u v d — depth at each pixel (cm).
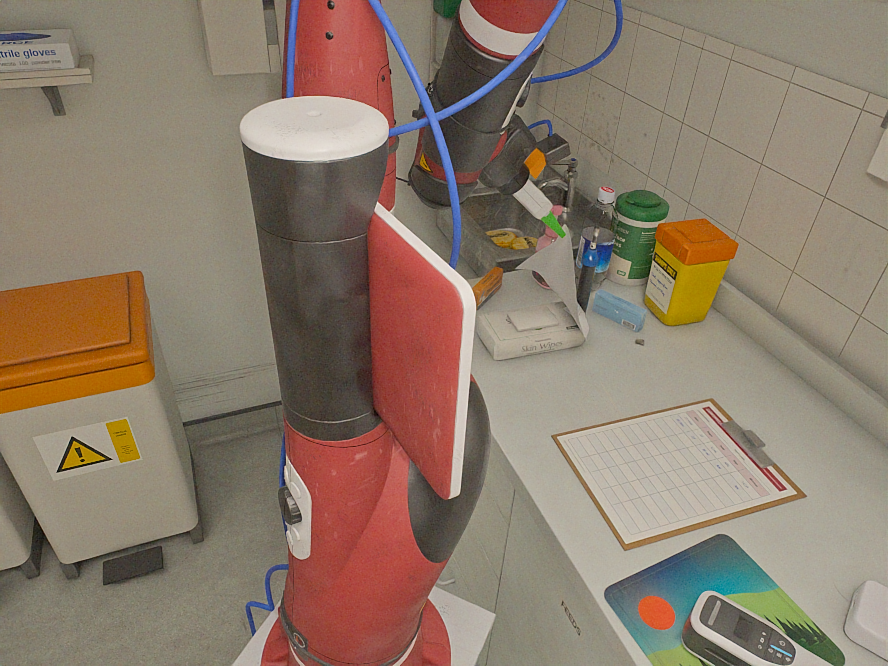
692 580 85.6
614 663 86.3
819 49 108.6
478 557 132.3
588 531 91.3
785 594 84.6
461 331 32.9
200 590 178.5
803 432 108.9
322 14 48.2
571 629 96.9
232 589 179.2
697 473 100.1
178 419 191.4
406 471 51.5
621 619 80.9
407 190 194.8
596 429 106.8
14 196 155.8
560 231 114.1
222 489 206.1
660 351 124.9
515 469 99.9
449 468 39.2
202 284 187.4
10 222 158.8
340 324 40.2
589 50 165.6
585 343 125.9
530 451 102.9
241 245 185.0
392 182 59.6
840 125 107.1
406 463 51.6
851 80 104.5
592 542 89.9
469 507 53.5
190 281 185.5
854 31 102.5
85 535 170.9
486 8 58.0
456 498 52.2
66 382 143.1
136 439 159.3
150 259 177.3
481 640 75.3
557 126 186.4
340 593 54.9
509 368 119.0
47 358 141.7
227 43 143.1
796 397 115.9
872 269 106.9
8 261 163.8
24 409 143.3
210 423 217.8
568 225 175.2
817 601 84.2
